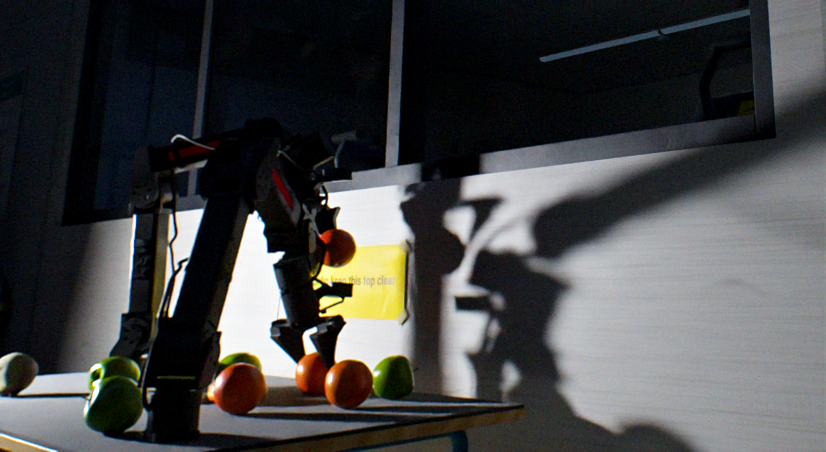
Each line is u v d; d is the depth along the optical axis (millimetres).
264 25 6239
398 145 1924
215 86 2602
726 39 1910
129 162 5515
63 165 3150
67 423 1304
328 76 6648
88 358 2724
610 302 1439
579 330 1471
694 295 1337
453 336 1669
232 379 1355
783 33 1313
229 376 1359
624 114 8257
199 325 1201
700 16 6148
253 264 2184
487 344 1606
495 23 6257
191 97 5866
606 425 1402
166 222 1761
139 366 1675
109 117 5474
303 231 1575
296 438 1162
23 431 1237
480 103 7703
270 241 1569
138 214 1733
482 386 1596
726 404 1270
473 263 1667
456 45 6830
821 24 1275
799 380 1204
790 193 1261
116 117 5503
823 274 1208
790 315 1229
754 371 1250
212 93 2592
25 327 3113
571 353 1474
